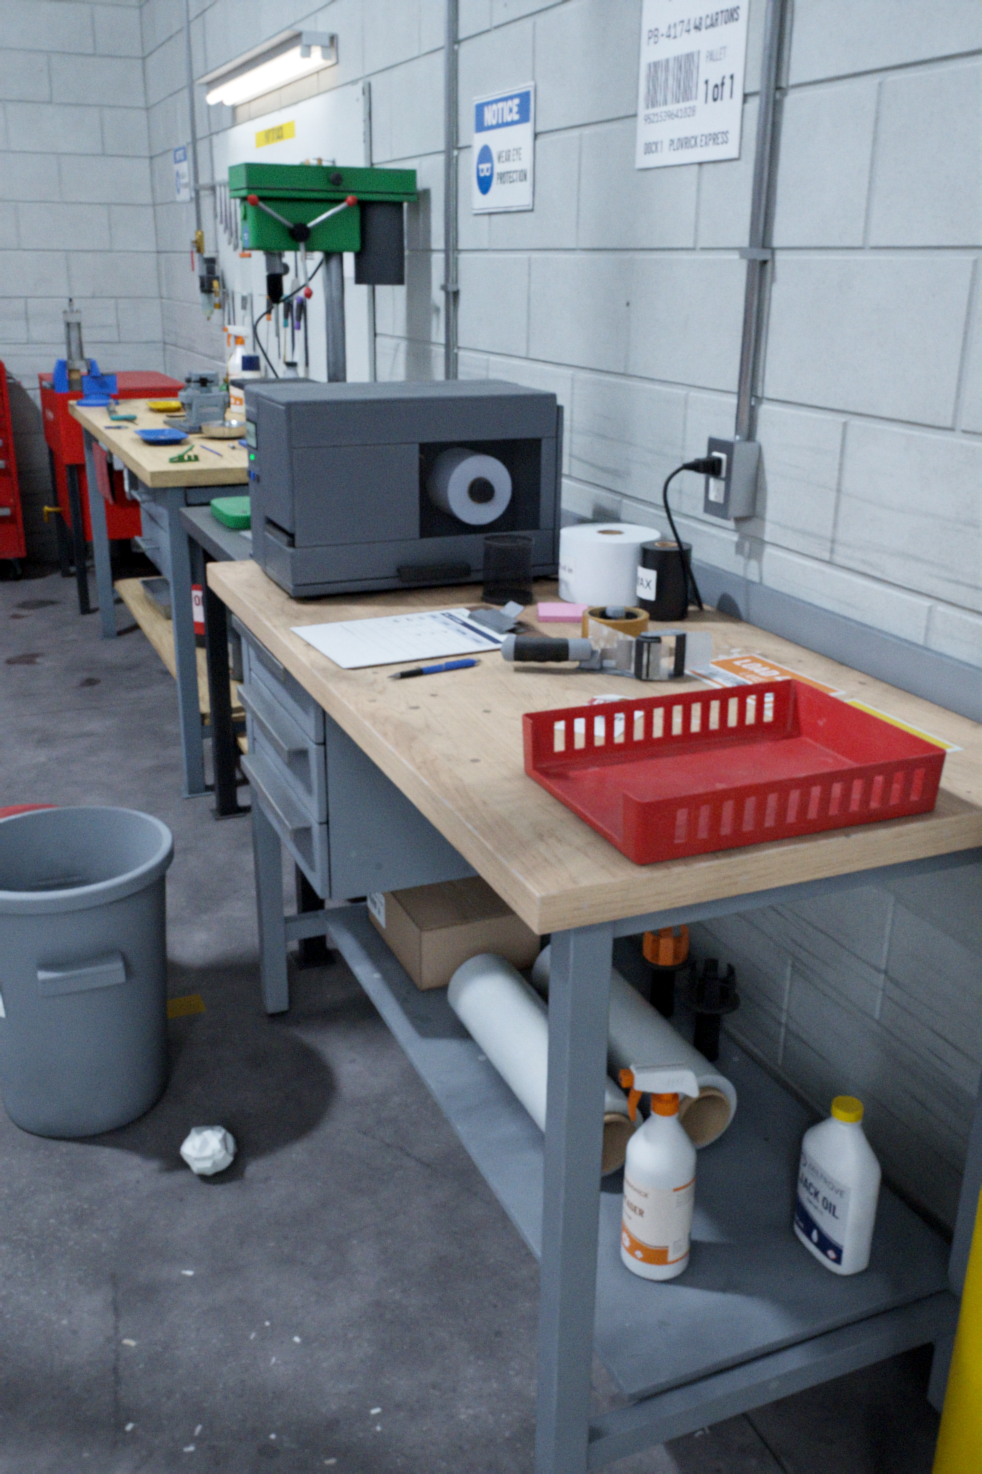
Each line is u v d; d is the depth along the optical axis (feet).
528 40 7.939
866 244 5.428
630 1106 5.127
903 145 5.139
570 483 8.178
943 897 5.474
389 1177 6.974
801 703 4.829
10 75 18.572
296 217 9.424
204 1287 6.211
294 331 13.275
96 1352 5.834
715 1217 5.682
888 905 5.815
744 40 5.961
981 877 5.251
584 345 7.772
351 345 11.625
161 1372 5.734
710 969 6.778
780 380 6.055
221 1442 5.400
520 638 5.579
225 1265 6.349
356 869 6.710
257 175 9.152
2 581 19.578
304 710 6.500
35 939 6.700
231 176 9.492
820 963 6.349
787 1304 5.212
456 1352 5.861
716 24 6.142
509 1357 5.839
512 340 8.690
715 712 5.137
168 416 14.308
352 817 6.604
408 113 9.881
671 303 6.837
